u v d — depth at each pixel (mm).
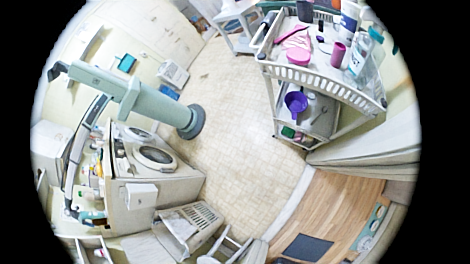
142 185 498
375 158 80
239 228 841
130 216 464
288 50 168
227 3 527
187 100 1508
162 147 1253
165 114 921
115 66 771
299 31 192
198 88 1457
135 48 865
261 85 1035
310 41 174
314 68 168
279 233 674
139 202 440
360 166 156
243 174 950
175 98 1575
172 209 703
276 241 659
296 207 681
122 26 478
